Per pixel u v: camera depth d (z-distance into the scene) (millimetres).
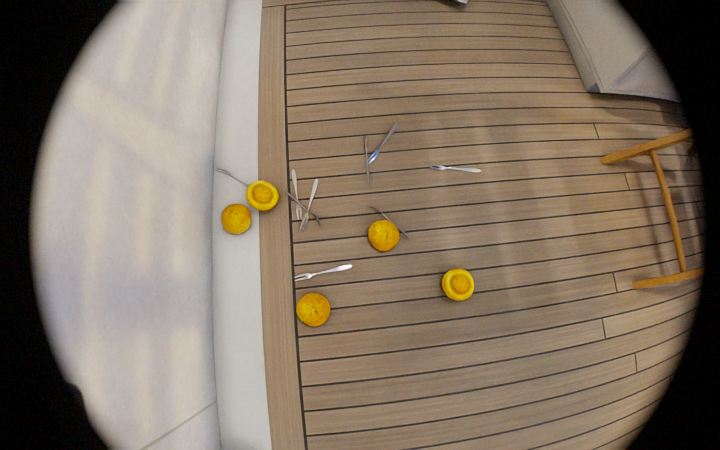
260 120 786
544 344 670
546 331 677
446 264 709
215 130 782
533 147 786
